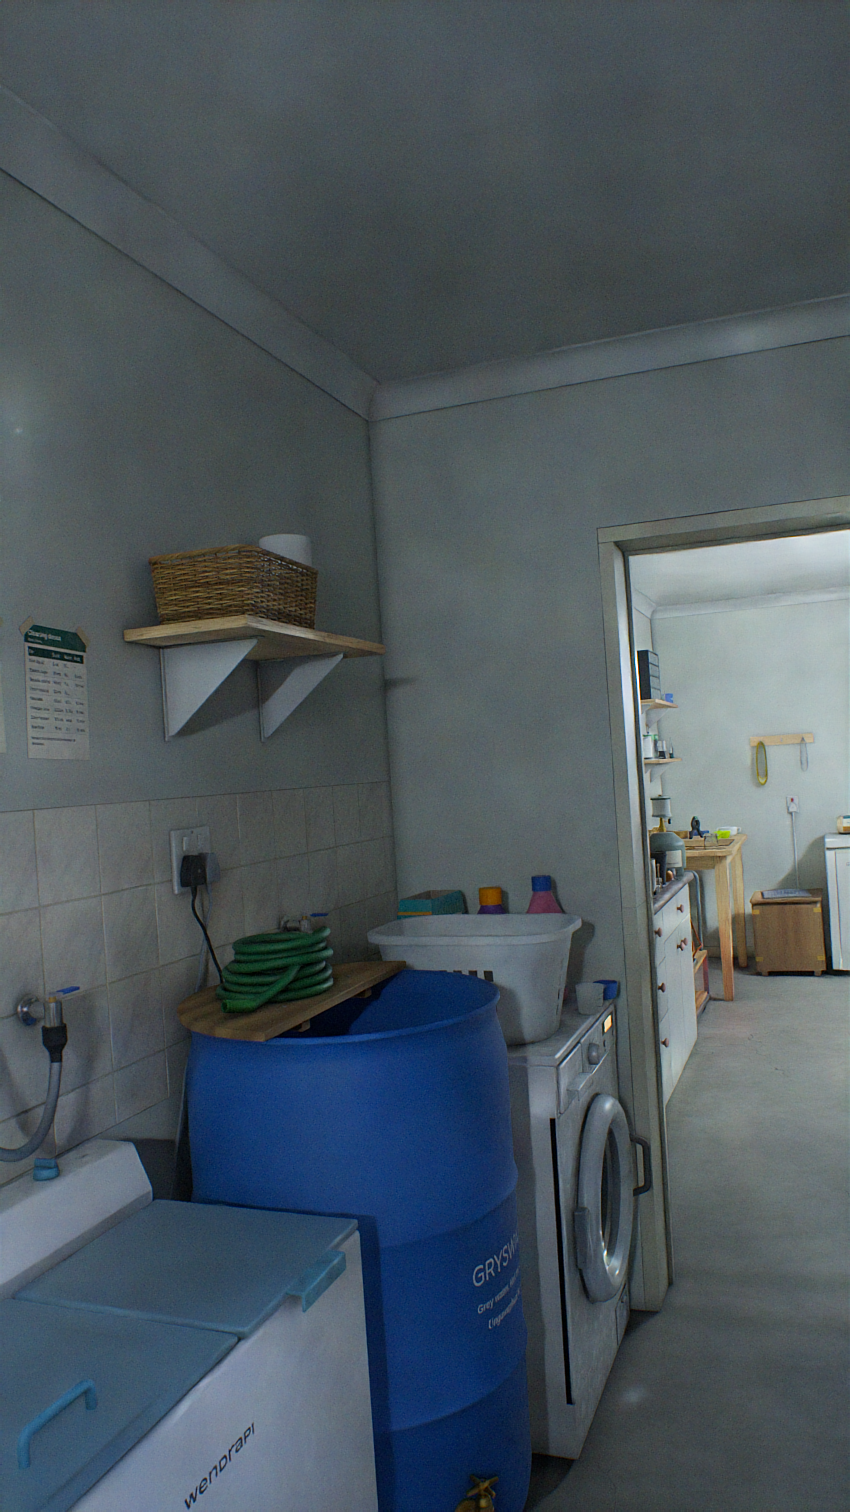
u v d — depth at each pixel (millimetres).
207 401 2207
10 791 1608
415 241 2139
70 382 1795
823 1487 2033
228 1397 1169
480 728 2908
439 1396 1667
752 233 2182
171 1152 1928
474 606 2910
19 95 1592
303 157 1816
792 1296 2784
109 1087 1778
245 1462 1191
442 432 2936
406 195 1962
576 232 2140
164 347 2069
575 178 1936
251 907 2250
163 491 2038
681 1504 2018
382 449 2999
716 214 2096
